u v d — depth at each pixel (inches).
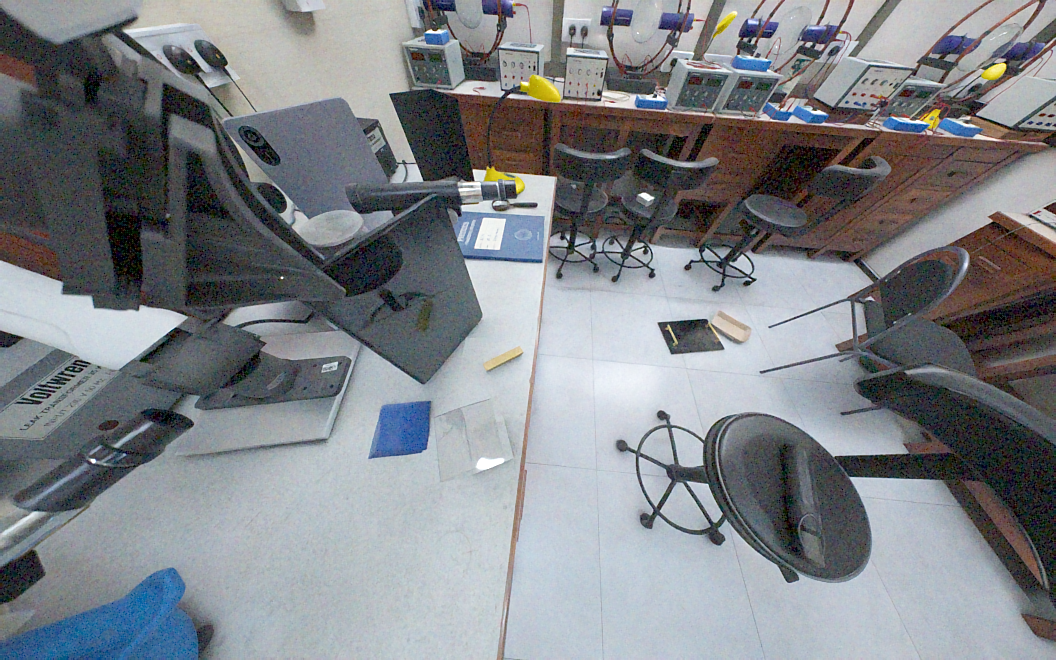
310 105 13.07
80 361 10.44
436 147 26.80
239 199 4.53
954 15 49.41
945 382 15.77
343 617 9.59
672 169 41.71
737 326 61.53
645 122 52.13
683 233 75.48
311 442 12.97
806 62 53.76
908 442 47.44
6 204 3.15
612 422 46.93
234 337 10.42
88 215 3.39
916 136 49.34
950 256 52.21
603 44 56.97
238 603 9.66
